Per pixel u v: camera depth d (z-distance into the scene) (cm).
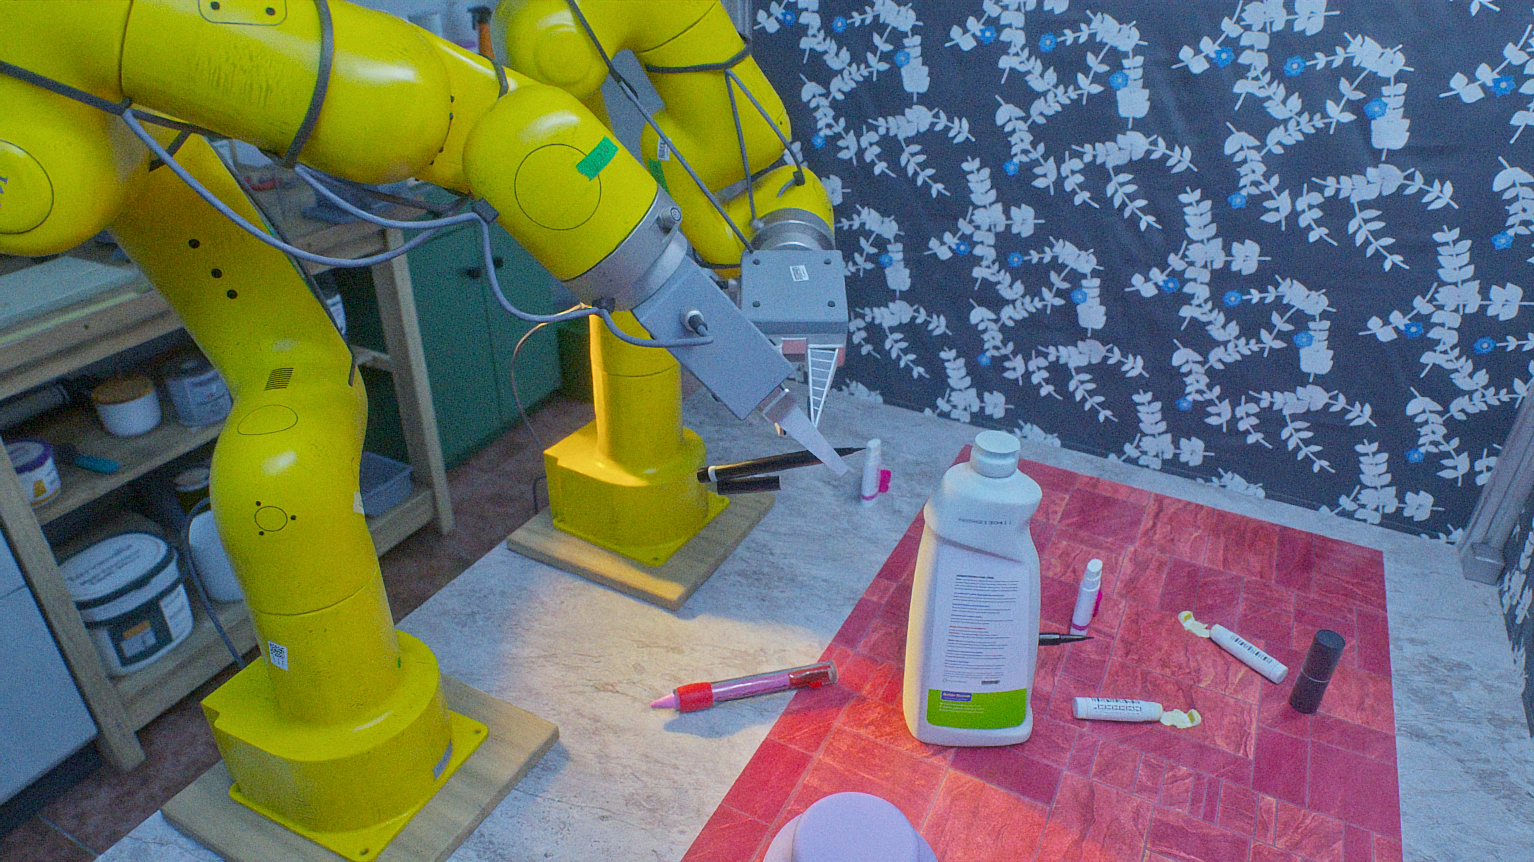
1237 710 75.3
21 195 41.0
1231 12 83.9
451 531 248.0
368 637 59.0
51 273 157.4
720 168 77.5
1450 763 70.9
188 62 40.5
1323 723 74.2
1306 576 90.4
